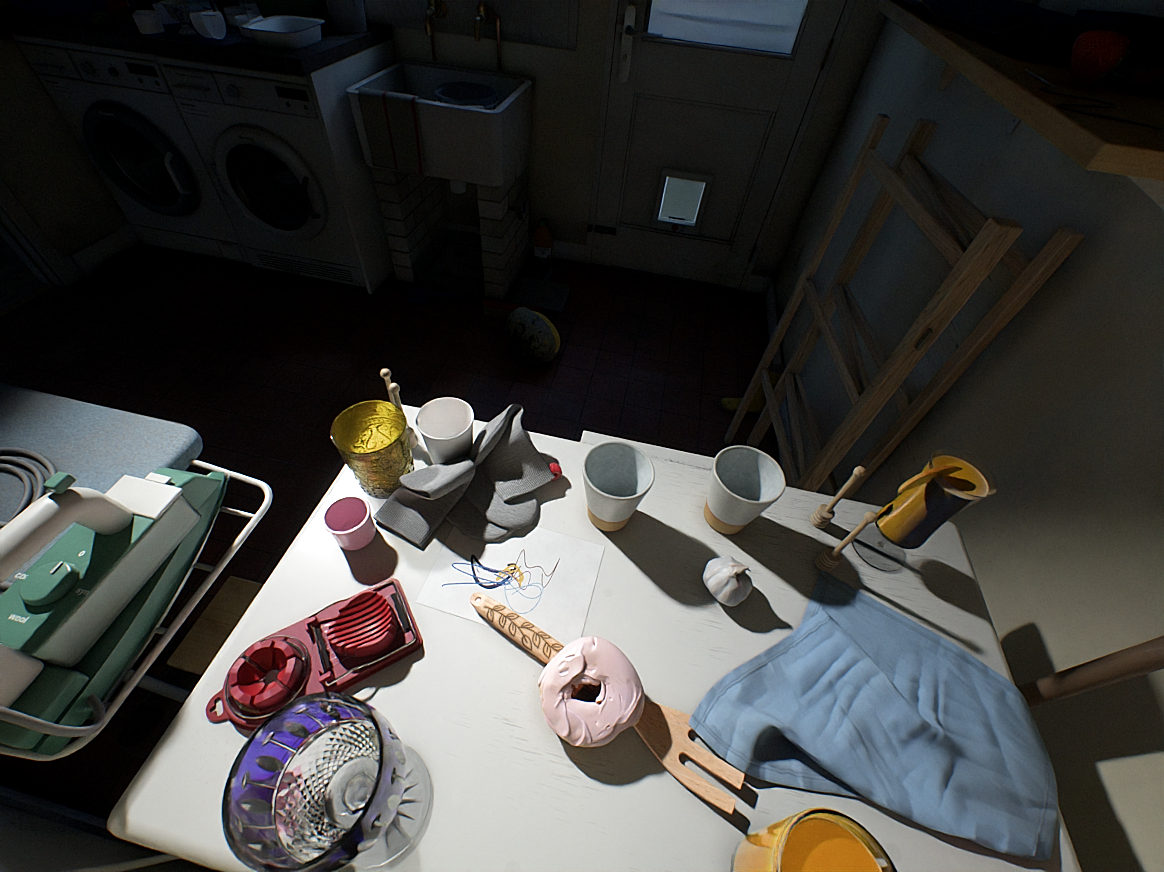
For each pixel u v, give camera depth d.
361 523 0.519
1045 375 0.737
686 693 0.472
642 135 2.132
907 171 1.034
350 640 0.458
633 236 2.459
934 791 0.429
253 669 0.448
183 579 0.494
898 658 0.505
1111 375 0.636
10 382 1.794
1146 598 0.543
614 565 0.556
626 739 0.443
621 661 0.442
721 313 2.394
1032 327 0.781
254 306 2.187
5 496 0.530
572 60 1.976
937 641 0.520
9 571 0.370
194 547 0.513
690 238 2.403
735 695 0.471
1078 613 0.614
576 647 0.449
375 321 2.173
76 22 1.728
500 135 1.795
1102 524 0.608
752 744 0.431
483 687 0.464
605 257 2.575
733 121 2.021
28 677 0.383
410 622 0.486
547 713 0.428
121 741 1.043
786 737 0.434
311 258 2.254
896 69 1.514
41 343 1.940
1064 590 0.638
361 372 1.951
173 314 2.113
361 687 0.457
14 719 0.337
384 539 0.558
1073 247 0.700
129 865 0.455
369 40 1.912
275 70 1.637
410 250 2.285
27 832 0.795
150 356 1.932
